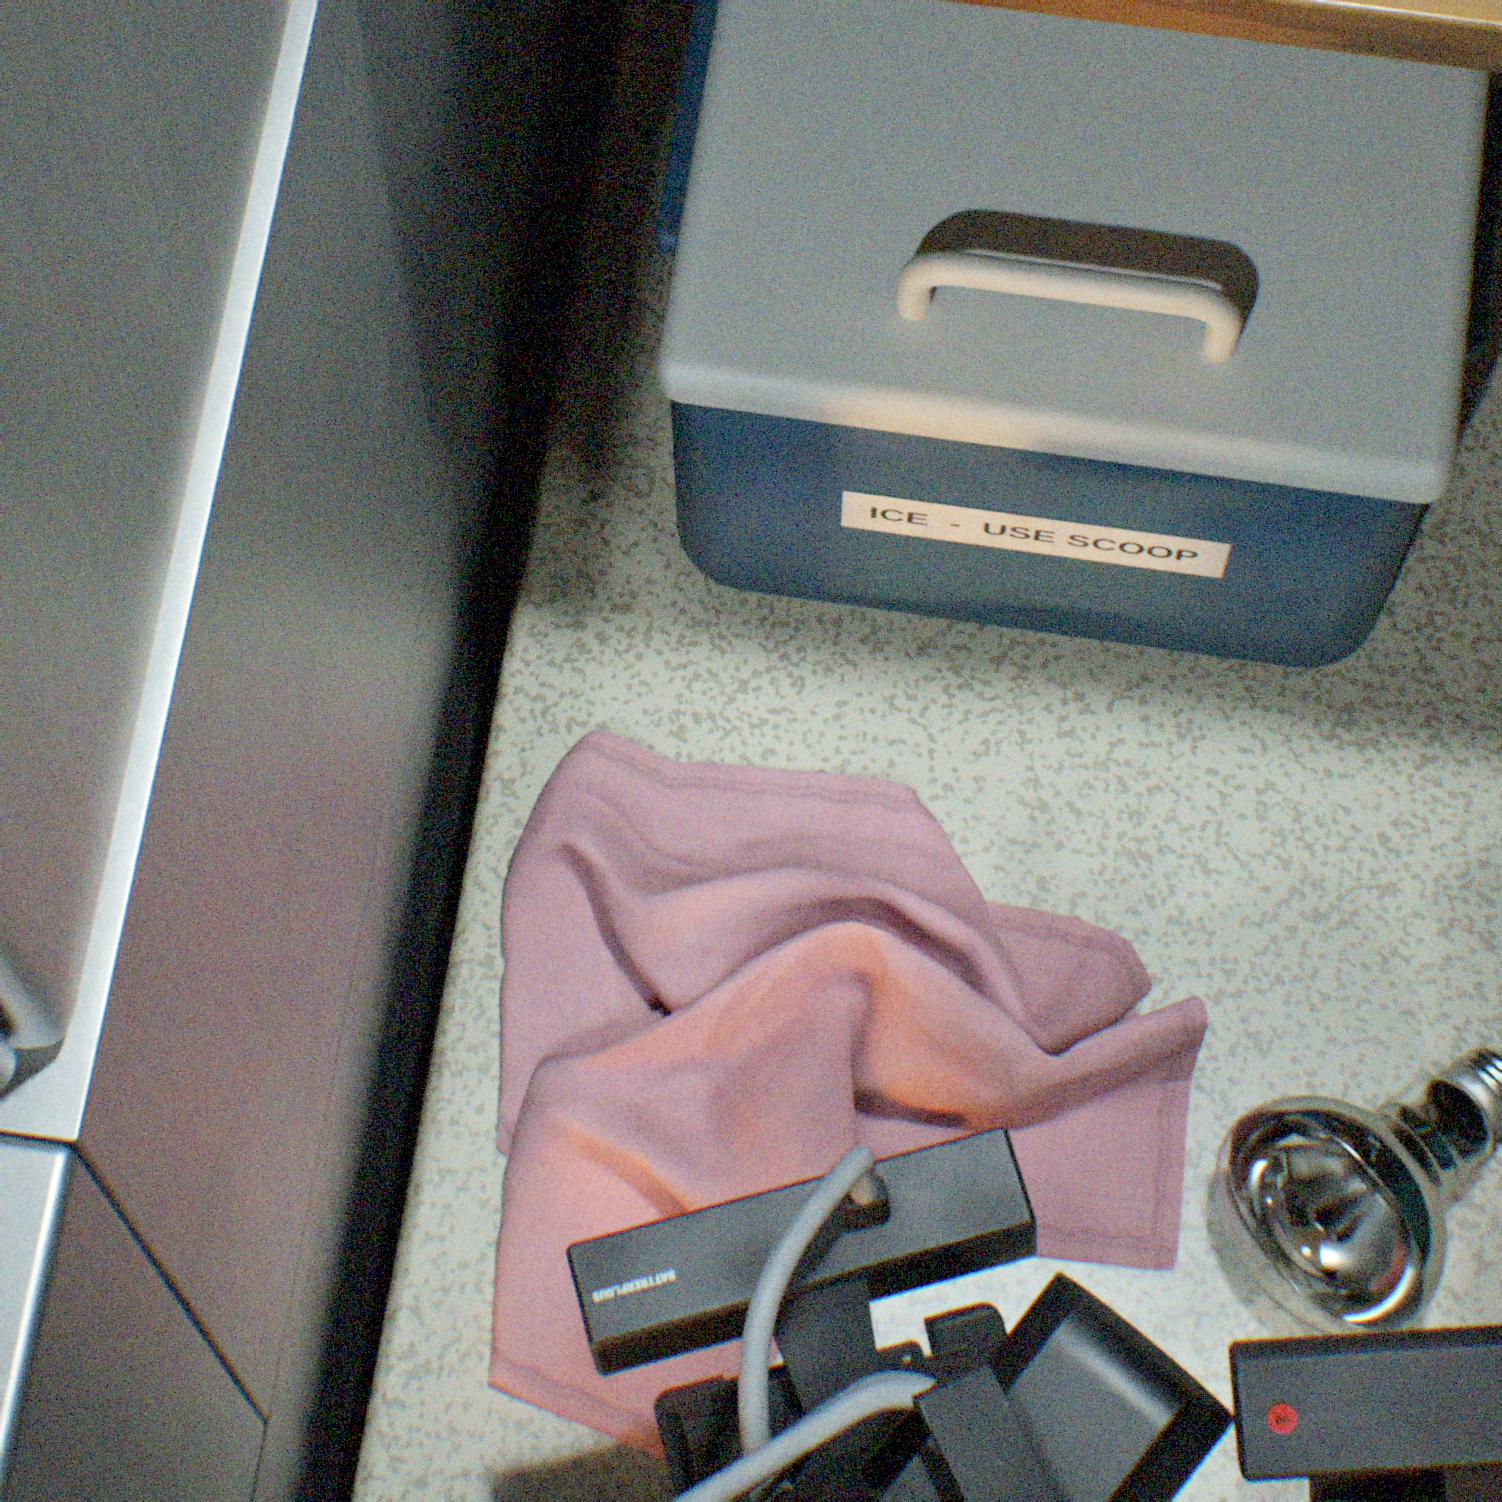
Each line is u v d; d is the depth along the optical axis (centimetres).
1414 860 135.7
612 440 141.7
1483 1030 133.5
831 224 124.0
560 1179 130.9
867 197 124.3
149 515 86.3
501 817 136.6
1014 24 126.5
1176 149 124.8
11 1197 85.3
